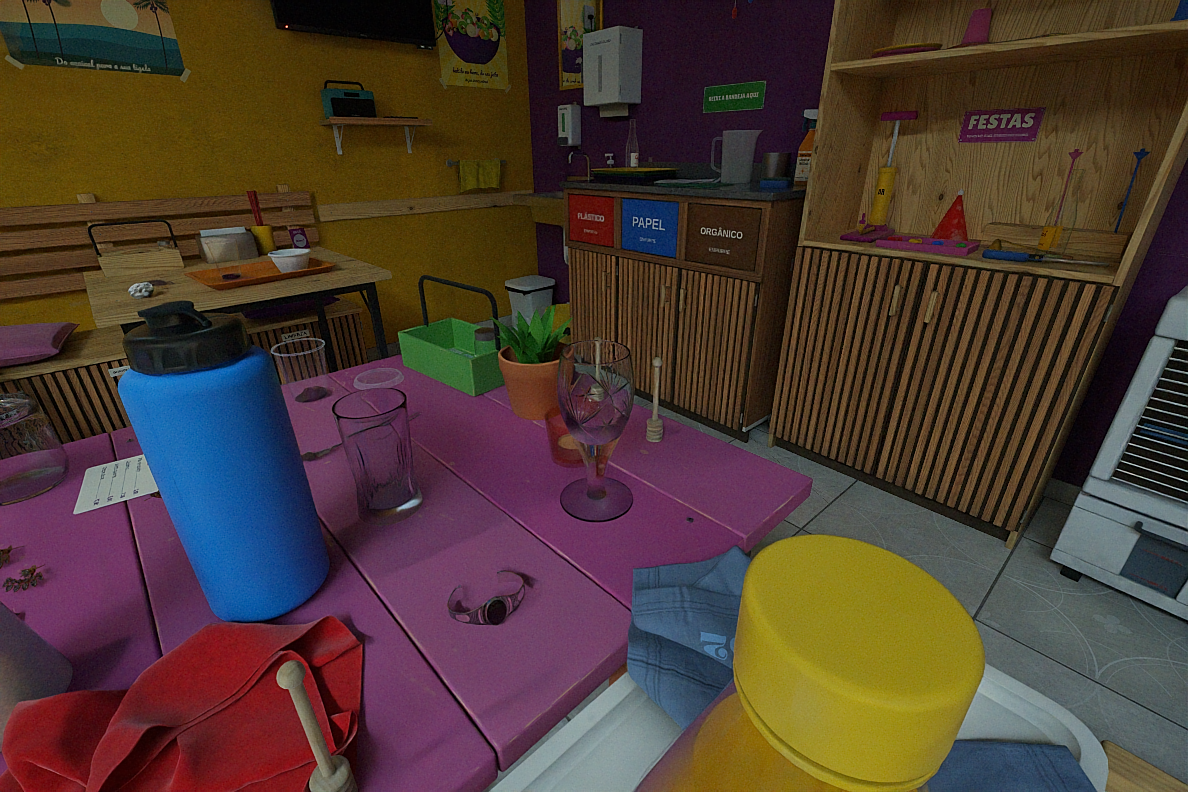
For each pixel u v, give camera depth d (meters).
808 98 1.973
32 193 1.954
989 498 1.520
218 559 0.371
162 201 2.171
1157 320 1.458
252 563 0.380
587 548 0.482
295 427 0.701
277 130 2.385
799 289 1.772
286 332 2.268
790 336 1.856
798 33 1.935
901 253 1.530
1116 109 1.397
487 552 0.479
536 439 0.664
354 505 0.545
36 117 1.904
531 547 0.484
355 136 2.601
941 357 1.517
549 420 0.710
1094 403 1.608
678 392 2.233
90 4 1.905
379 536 0.501
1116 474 1.307
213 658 0.359
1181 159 1.216
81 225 2.065
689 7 2.224
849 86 1.632
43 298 2.057
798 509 1.722
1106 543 1.322
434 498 0.554
